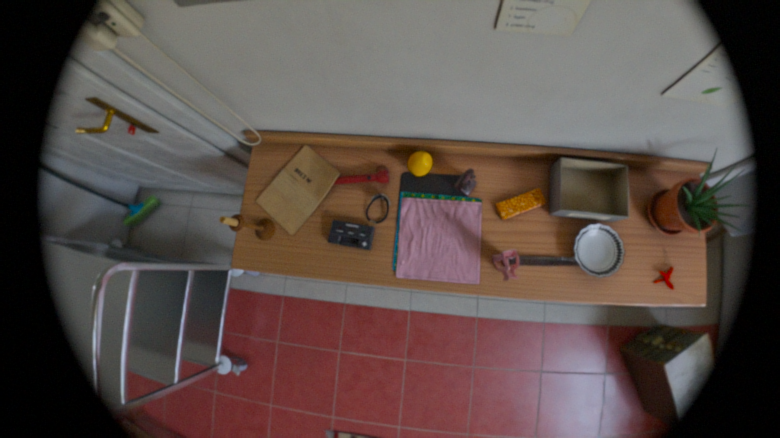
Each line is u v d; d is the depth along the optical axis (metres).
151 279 1.194
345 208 0.817
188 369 1.549
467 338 1.480
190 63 0.531
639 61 0.414
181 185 1.604
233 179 1.356
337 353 1.514
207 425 1.478
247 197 0.846
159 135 0.827
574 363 1.411
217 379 1.528
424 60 0.484
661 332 1.330
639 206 0.755
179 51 0.494
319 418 1.453
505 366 1.438
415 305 1.532
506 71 0.489
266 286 1.611
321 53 0.488
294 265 0.797
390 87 0.571
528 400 1.395
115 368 0.853
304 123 0.767
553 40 0.406
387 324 1.525
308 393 1.482
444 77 0.524
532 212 0.776
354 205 0.817
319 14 0.403
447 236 0.776
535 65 0.465
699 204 0.622
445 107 0.626
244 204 0.843
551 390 1.395
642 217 0.749
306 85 0.589
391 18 0.401
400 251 0.778
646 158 0.729
